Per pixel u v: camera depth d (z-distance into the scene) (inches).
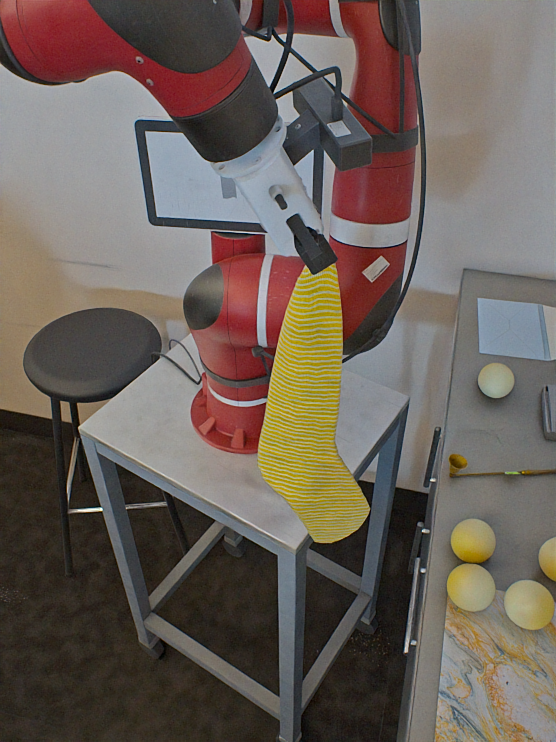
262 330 38.02
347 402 51.52
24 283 77.86
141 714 68.47
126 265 72.30
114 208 67.94
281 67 23.00
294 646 50.46
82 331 68.06
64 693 70.05
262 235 40.29
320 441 35.88
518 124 53.06
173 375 53.89
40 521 85.61
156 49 19.44
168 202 38.91
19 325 82.66
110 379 63.11
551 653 35.80
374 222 34.78
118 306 76.44
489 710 33.72
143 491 88.91
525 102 51.90
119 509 56.06
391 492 58.48
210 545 73.89
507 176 55.89
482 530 38.63
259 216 24.38
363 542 82.96
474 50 50.49
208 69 20.14
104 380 62.97
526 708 33.78
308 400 33.92
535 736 32.83
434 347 68.95
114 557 81.73
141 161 37.45
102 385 62.81
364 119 32.59
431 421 75.60
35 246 73.83
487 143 54.59
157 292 73.63
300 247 27.28
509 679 34.83
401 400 51.62
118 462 49.56
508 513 42.42
